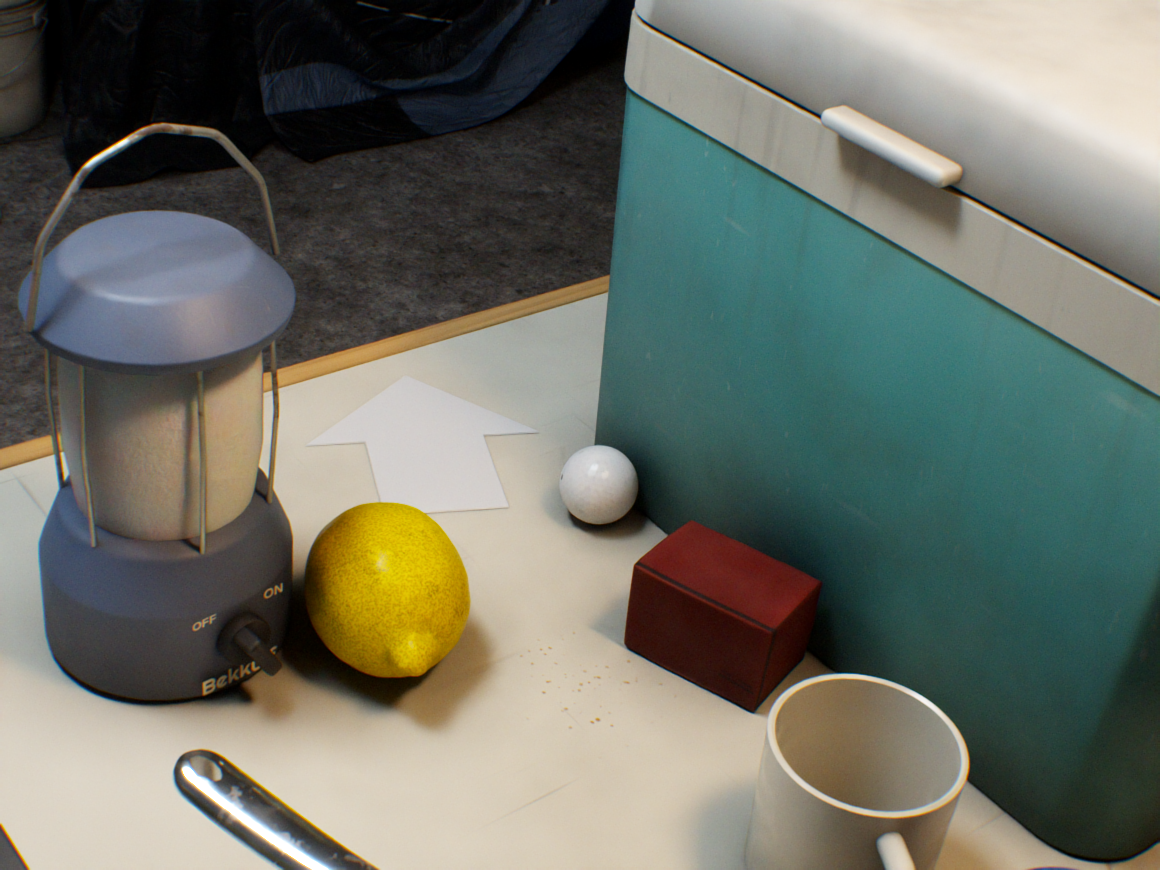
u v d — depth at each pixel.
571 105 3.574
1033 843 0.760
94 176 3.073
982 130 0.672
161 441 0.714
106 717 0.768
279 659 0.812
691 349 0.859
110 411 0.707
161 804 0.728
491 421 0.999
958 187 0.688
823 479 0.807
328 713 0.784
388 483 0.937
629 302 0.889
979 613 0.749
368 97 3.387
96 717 0.767
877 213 0.727
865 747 0.741
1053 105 0.649
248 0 3.195
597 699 0.811
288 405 0.994
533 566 0.891
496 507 0.929
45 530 0.778
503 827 0.737
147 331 0.679
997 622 0.742
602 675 0.825
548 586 0.878
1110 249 0.638
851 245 0.747
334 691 0.797
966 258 0.694
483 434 0.987
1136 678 0.694
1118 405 0.656
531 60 3.496
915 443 0.750
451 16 3.429
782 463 0.828
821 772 0.751
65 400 0.724
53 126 3.239
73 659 0.775
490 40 3.413
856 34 0.713
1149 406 0.644
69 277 0.690
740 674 0.806
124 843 0.708
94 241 0.713
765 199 0.782
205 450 0.717
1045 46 0.696
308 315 2.745
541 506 0.936
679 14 0.794
